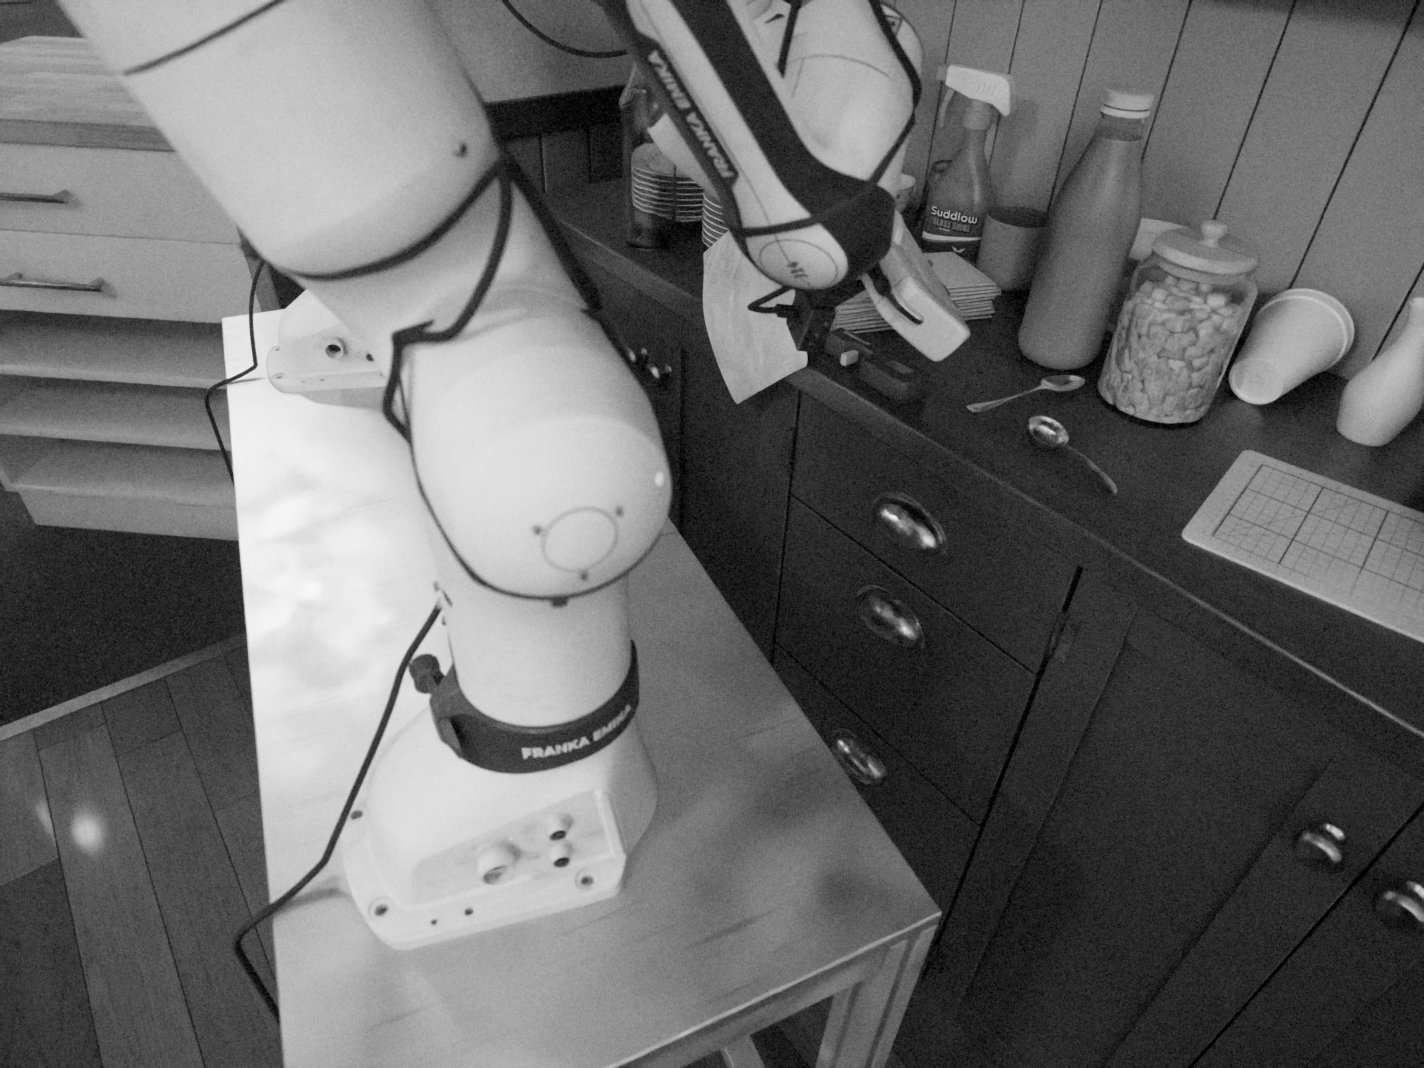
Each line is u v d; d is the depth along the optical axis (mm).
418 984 547
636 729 612
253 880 1415
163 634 1832
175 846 1457
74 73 1714
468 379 369
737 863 619
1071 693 816
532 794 554
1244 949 758
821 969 563
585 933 576
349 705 719
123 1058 1205
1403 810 608
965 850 1033
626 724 573
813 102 516
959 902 1080
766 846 630
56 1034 1226
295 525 898
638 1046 523
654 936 576
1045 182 1123
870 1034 680
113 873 1416
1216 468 788
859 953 572
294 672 744
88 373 1794
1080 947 942
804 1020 1273
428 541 885
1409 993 659
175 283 1627
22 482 2001
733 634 795
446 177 341
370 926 572
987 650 886
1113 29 991
